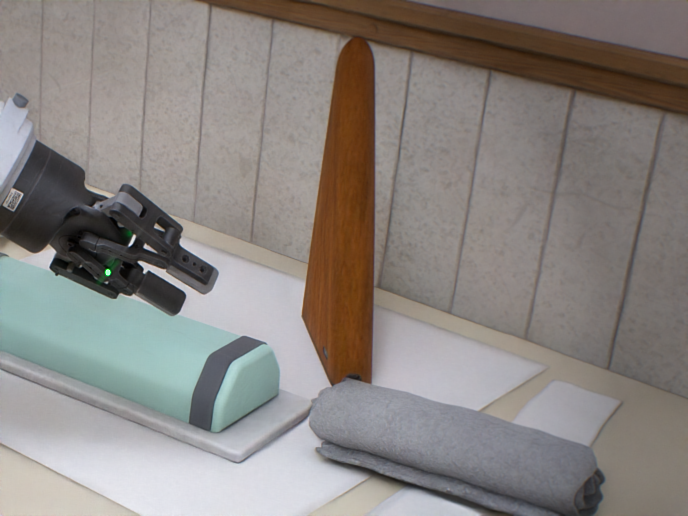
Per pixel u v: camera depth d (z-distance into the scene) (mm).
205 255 1652
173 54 1795
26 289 1363
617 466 1255
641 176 1426
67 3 1894
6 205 1067
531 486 1132
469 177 1559
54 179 1070
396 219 1640
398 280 1662
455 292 1614
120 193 1056
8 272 1397
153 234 1064
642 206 1436
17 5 1960
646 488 1223
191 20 1759
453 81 1538
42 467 1212
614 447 1286
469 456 1151
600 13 1410
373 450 1196
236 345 1267
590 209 1473
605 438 1300
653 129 1403
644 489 1221
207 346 1266
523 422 1314
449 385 1378
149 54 1822
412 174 1607
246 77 1727
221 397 1236
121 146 1904
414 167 1603
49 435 1256
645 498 1208
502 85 1500
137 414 1275
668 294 1443
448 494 1200
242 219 1797
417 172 1602
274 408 1293
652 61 1365
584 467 1118
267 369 1278
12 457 1224
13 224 1077
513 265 1554
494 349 1456
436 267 1622
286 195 1738
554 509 1135
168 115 1831
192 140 1815
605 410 1343
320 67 1650
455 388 1373
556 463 1125
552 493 1125
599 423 1314
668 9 1363
